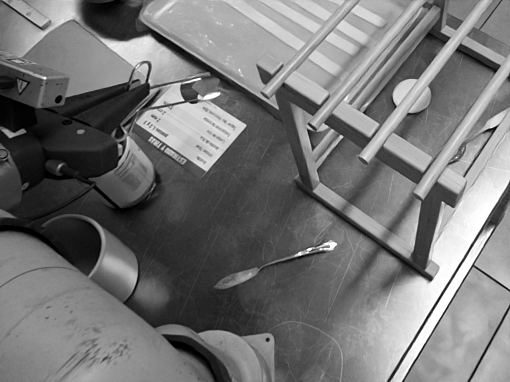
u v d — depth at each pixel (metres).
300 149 0.746
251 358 0.698
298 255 0.828
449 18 1.066
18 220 0.356
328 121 0.604
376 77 0.899
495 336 1.570
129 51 1.023
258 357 0.710
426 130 0.944
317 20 1.057
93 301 0.315
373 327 0.787
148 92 0.626
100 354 0.284
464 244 0.847
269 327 0.786
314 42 0.628
